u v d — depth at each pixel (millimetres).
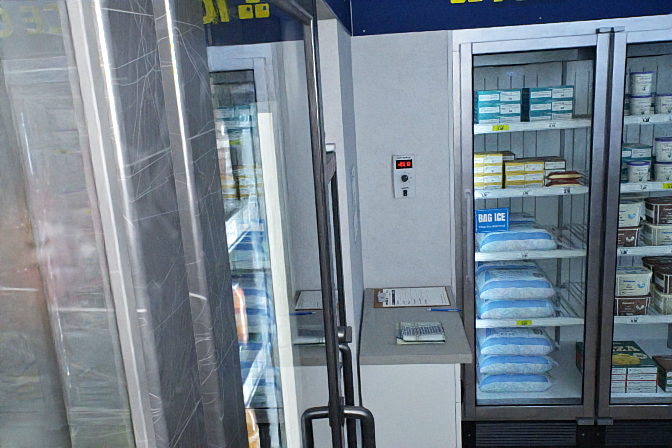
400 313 2419
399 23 2509
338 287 1645
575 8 2442
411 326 2245
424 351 2070
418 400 2096
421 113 2596
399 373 2078
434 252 2737
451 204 2679
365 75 2577
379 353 2076
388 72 2566
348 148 2118
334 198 1580
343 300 1655
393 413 2116
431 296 2573
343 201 1938
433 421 2111
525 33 2486
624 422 2871
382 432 2137
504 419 2905
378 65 2563
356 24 2524
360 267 2578
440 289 2651
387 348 2111
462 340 2137
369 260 2771
